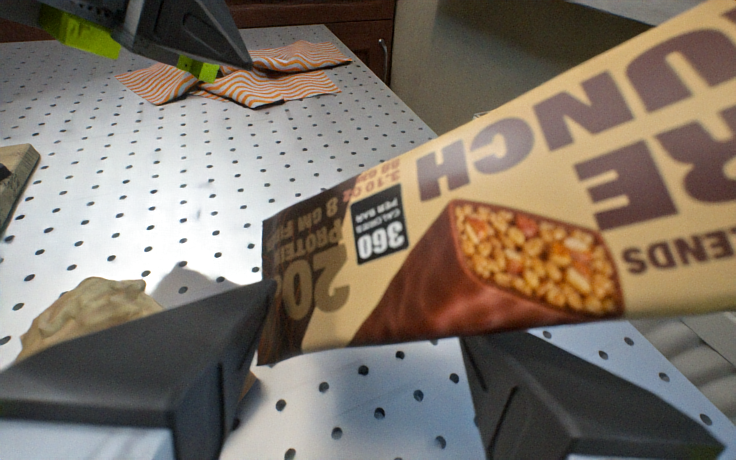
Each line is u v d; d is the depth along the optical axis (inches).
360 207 3.71
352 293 3.54
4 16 4.87
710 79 2.03
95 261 9.32
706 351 12.94
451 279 2.83
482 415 3.00
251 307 3.06
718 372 12.64
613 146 2.28
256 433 6.55
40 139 13.53
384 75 37.38
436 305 2.88
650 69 2.29
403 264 3.13
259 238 10.24
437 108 32.46
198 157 13.17
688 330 13.21
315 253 4.11
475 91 26.66
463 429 6.77
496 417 2.75
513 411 2.56
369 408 6.97
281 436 6.53
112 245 9.76
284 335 4.18
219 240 10.10
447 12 27.29
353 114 16.45
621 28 15.84
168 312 2.70
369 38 35.39
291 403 6.96
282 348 4.16
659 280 2.03
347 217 3.80
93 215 10.60
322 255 3.99
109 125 14.57
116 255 9.51
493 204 2.70
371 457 6.36
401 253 3.17
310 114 16.23
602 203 2.24
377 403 7.04
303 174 12.70
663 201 2.05
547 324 2.46
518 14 20.98
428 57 31.58
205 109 16.07
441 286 2.87
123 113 15.40
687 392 7.52
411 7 32.01
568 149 2.46
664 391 7.52
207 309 2.87
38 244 9.65
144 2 5.20
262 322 3.50
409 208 3.25
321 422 6.74
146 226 10.37
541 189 2.50
